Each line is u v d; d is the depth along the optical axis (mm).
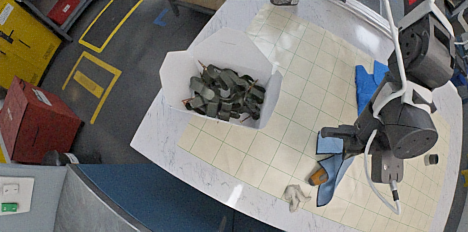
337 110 426
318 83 442
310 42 471
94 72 1295
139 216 334
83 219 278
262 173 393
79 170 328
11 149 520
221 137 411
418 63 125
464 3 1236
